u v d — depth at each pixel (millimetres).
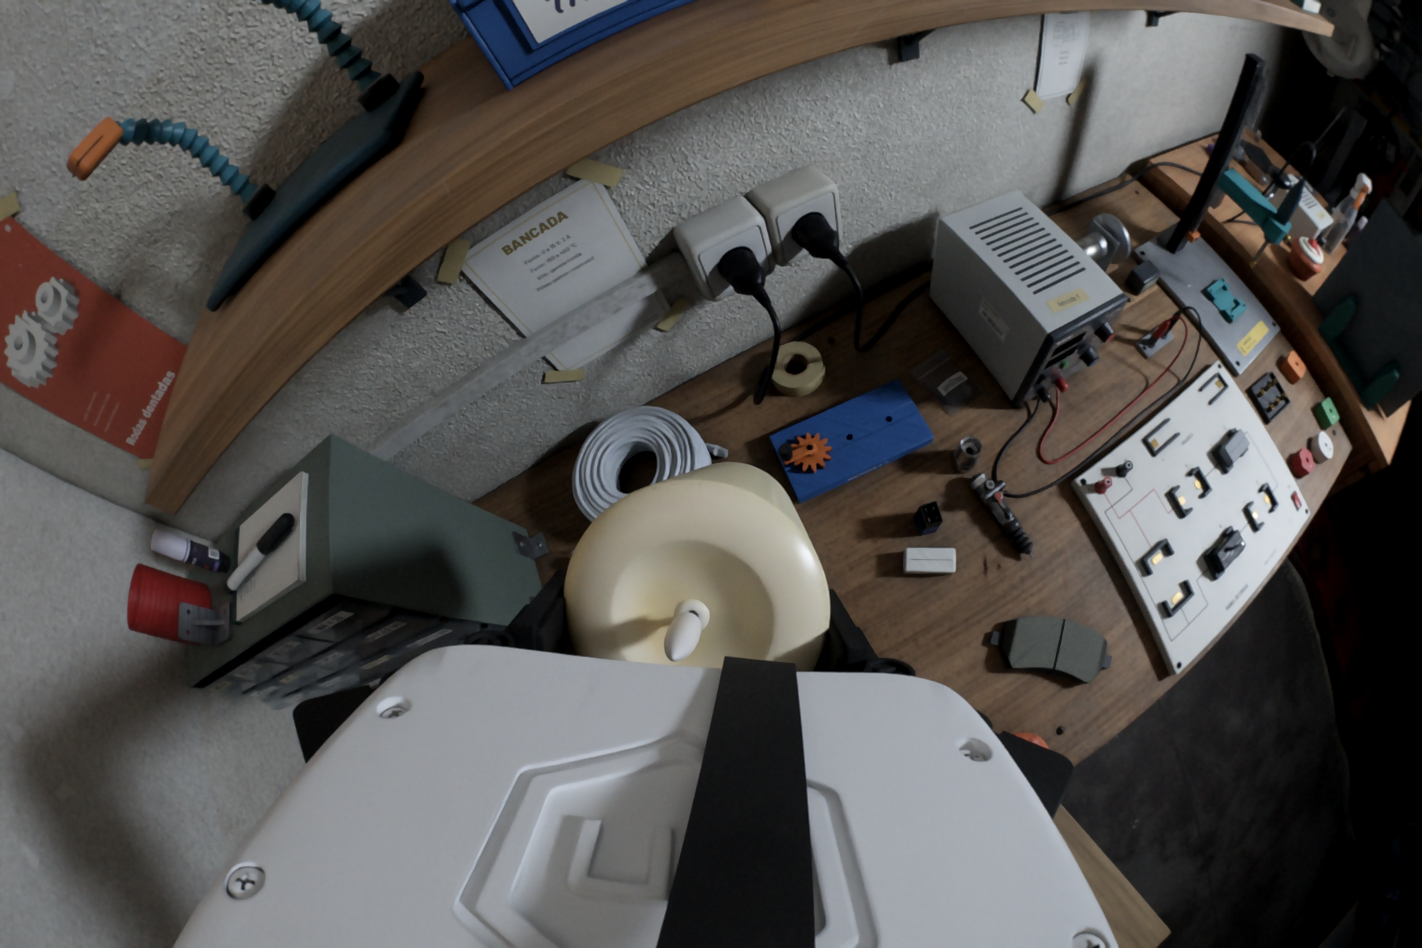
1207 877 509
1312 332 307
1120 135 482
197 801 287
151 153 159
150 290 235
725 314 588
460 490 679
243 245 168
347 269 119
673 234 452
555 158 121
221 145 196
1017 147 475
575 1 109
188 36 116
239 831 315
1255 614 791
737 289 447
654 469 632
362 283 126
